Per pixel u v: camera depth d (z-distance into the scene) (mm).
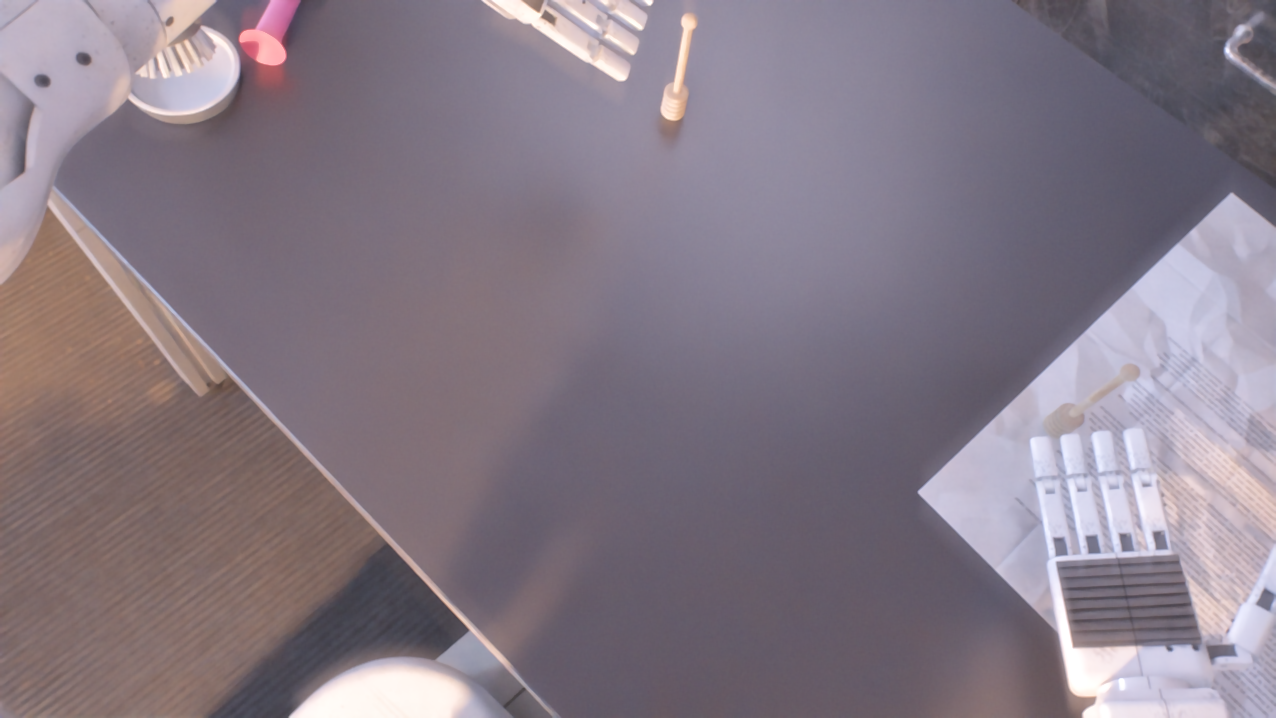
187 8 506
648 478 717
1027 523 732
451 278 769
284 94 824
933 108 886
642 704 653
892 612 695
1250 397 795
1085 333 805
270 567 1438
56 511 1440
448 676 1045
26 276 1586
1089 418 773
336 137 811
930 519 726
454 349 744
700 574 692
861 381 767
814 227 822
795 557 704
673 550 697
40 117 451
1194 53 1060
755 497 720
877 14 926
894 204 839
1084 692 624
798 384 761
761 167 841
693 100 864
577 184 816
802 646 679
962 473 743
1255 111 1049
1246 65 987
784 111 868
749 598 689
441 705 1030
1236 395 794
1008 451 754
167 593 1409
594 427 730
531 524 695
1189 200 872
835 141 860
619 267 787
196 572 1425
